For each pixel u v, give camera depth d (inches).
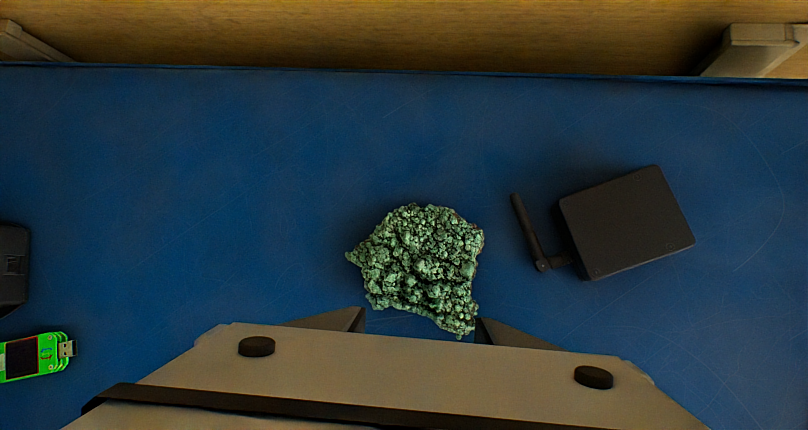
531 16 15.34
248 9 16.62
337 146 13.98
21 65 16.84
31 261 14.99
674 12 14.39
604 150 12.84
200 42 19.43
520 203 12.50
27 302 14.71
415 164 13.52
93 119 15.60
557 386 2.79
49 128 15.85
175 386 2.37
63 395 13.93
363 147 13.85
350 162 13.83
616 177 12.66
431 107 13.76
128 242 14.58
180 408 2.14
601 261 11.21
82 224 14.96
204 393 2.26
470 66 19.13
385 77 14.36
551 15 15.17
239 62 20.93
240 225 14.07
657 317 11.87
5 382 14.26
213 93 14.99
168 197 14.62
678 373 11.57
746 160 12.33
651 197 11.30
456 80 13.97
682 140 12.63
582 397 2.65
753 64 15.45
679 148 12.60
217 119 14.80
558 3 14.53
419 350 3.27
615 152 12.79
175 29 18.56
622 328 11.95
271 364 2.78
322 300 13.32
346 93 14.25
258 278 13.72
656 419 2.43
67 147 15.59
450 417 2.21
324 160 13.97
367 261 12.33
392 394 2.49
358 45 18.36
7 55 22.75
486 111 13.50
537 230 12.69
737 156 12.37
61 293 14.60
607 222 11.35
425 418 2.17
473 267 12.04
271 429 2.02
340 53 19.15
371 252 12.17
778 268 11.70
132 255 14.48
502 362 3.15
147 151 15.03
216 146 14.64
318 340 3.32
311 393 2.42
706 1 13.75
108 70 16.09
